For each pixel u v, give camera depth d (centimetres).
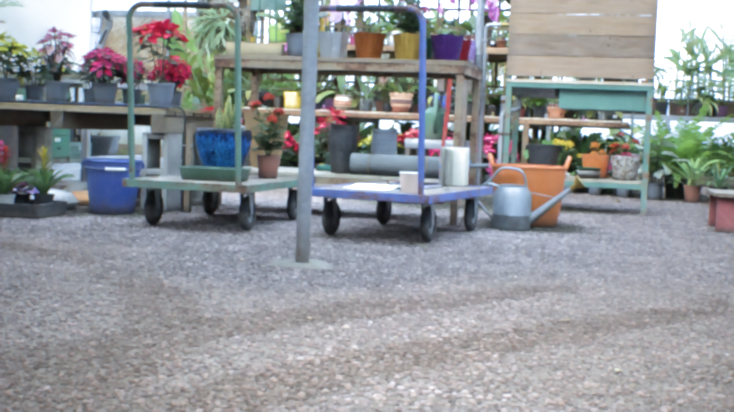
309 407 180.8
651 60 667.3
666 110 1166.2
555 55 680.7
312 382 196.9
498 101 1038.6
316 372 206.1
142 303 275.6
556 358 228.0
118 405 176.3
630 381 209.4
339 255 398.8
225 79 1092.5
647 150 672.4
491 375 209.1
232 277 330.2
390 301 295.1
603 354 234.8
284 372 205.6
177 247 401.0
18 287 291.7
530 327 263.9
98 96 575.0
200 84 1046.4
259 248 410.8
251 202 469.5
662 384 208.8
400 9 426.5
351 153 567.9
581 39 676.5
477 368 215.3
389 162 551.5
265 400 183.5
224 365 208.2
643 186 674.2
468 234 501.7
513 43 686.4
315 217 557.5
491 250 437.7
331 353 224.9
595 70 675.5
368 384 198.0
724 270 399.3
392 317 269.7
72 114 569.4
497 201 534.7
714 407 192.0
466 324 264.9
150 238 428.9
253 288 309.8
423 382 201.0
